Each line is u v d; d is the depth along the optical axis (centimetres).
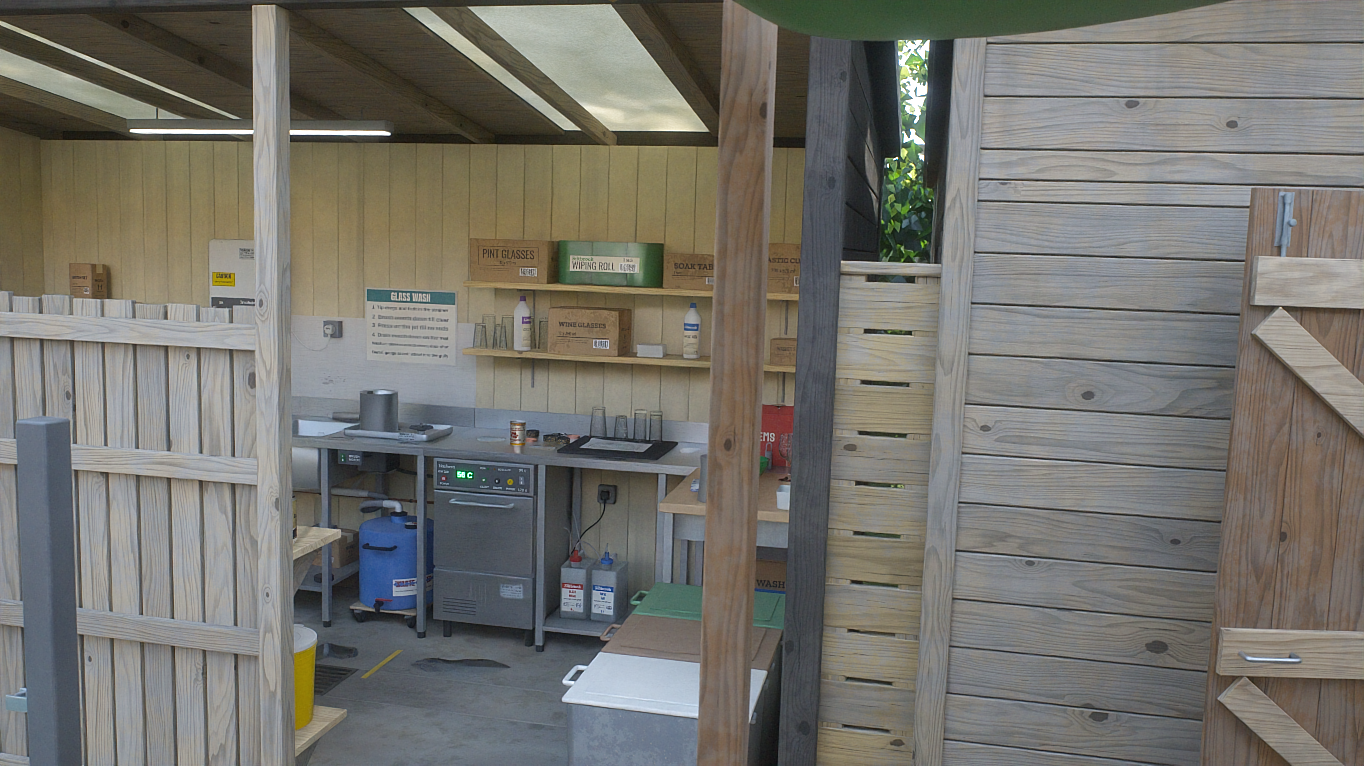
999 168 256.0
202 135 589.9
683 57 388.4
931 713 271.7
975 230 258.6
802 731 280.6
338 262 561.6
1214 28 243.4
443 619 504.3
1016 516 263.6
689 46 390.1
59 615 184.9
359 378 565.1
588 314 508.1
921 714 272.2
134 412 319.4
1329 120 240.4
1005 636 267.0
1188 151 247.9
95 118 545.4
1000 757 270.5
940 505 265.9
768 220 156.6
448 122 500.8
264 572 310.5
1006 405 261.6
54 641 184.2
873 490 274.4
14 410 328.8
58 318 317.3
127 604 326.5
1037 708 267.3
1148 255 251.2
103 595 328.0
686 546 531.4
